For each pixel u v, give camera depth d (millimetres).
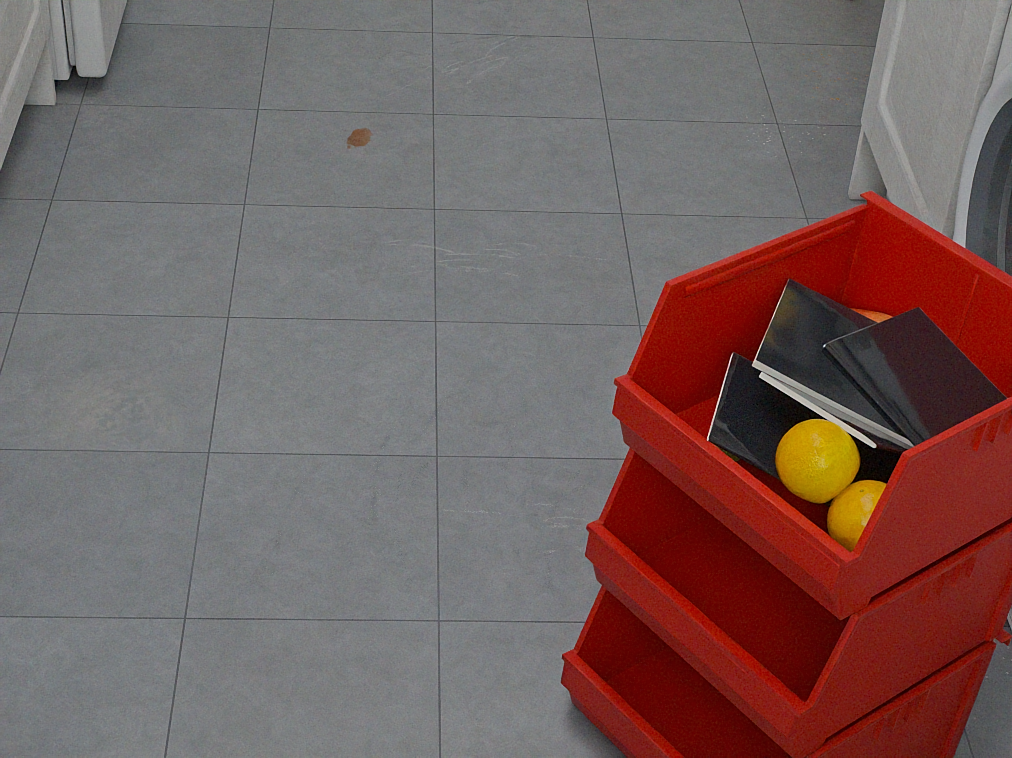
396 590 2188
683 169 3005
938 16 2457
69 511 2267
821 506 1762
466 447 2407
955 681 1917
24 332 2555
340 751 1986
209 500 2297
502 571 2224
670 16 3451
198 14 3352
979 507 1713
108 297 2632
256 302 2642
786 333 1783
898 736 1897
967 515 1706
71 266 2689
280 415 2439
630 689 2065
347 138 3026
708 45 3364
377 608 2162
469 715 2037
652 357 1781
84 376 2483
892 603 1704
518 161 2997
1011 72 2062
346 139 3023
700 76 3266
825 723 1756
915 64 2562
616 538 1869
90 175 2892
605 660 2045
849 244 1901
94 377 2483
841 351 1780
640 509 1919
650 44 3355
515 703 2055
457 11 3419
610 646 2035
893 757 1920
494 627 2148
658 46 3350
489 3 3453
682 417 1859
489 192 2916
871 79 2796
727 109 3175
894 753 1916
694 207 2913
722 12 3476
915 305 1871
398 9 3412
